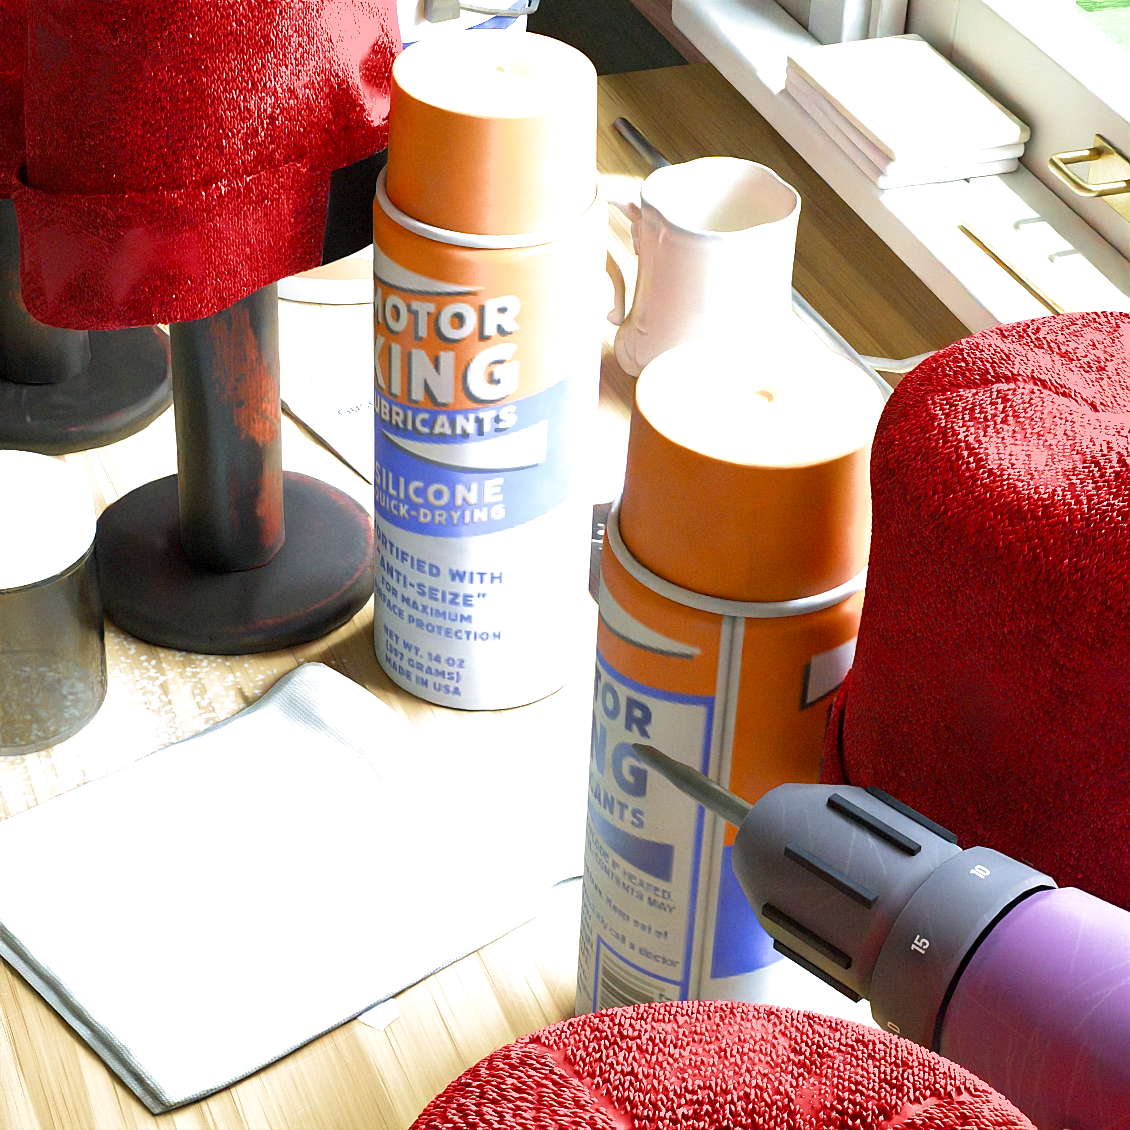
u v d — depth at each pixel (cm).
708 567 73.0
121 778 96.7
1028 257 116.9
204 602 104.1
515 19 122.8
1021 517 62.5
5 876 92.1
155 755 97.8
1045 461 63.9
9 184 105.1
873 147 123.3
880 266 131.3
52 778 97.1
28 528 94.0
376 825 95.1
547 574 98.5
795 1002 82.7
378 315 94.2
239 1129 83.7
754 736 75.5
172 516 108.9
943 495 63.8
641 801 78.1
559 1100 46.7
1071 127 121.6
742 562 72.6
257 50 88.6
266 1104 84.6
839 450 71.7
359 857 93.7
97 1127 83.5
